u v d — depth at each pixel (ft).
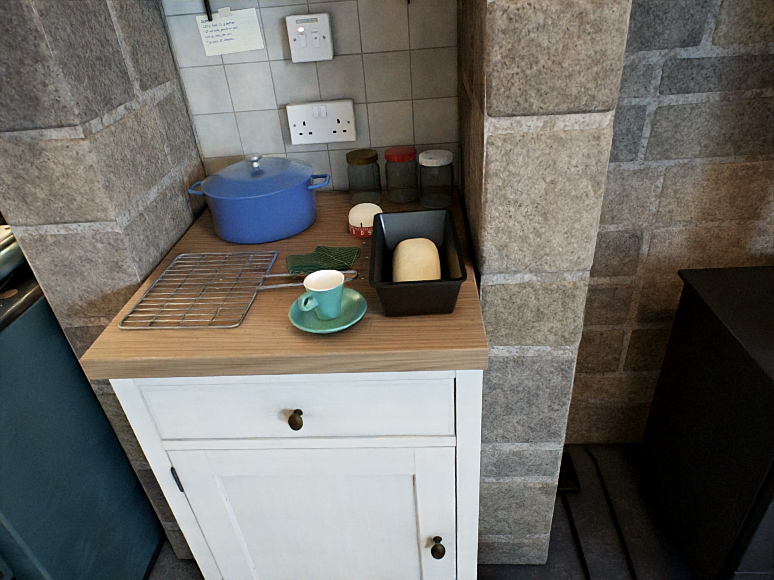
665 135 3.667
